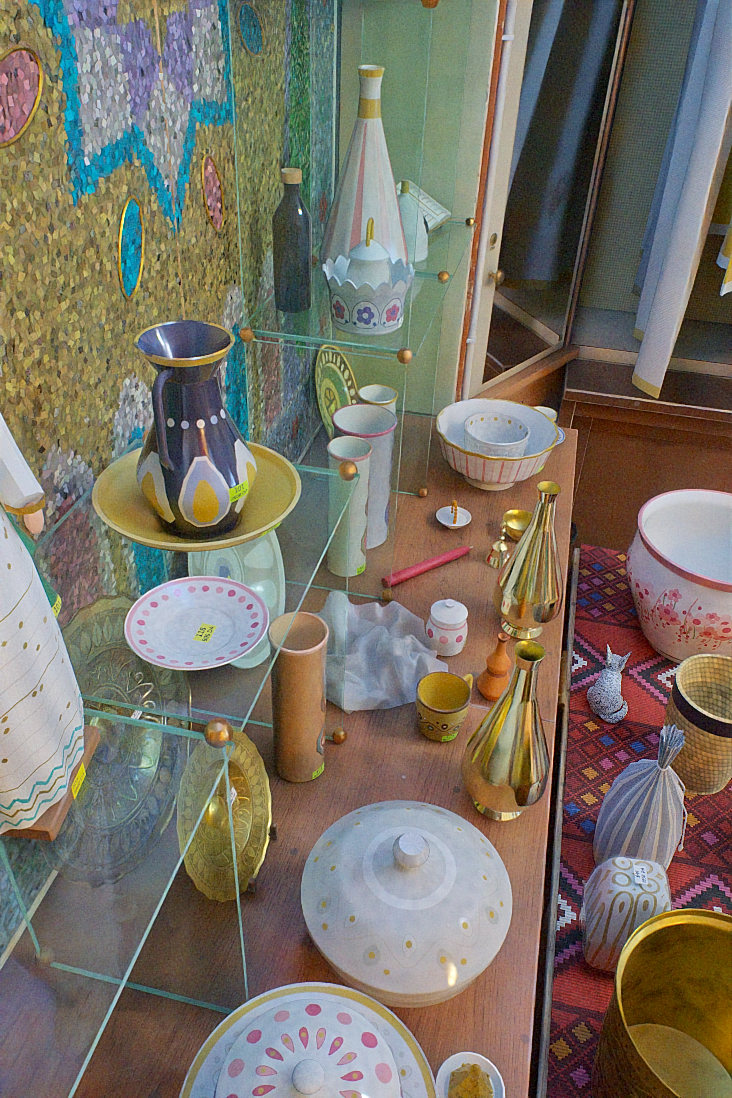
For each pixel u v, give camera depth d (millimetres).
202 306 1144
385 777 1185
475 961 851
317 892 895
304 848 1090
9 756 509
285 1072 697
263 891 1040
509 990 956
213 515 795
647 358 2000
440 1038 912
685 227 1867
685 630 1591
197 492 770
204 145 1065
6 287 727
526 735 1037
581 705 1619
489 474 1706
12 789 523
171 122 969
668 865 1265
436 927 849
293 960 973
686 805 1444
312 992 819
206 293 1150
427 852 871
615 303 2663
